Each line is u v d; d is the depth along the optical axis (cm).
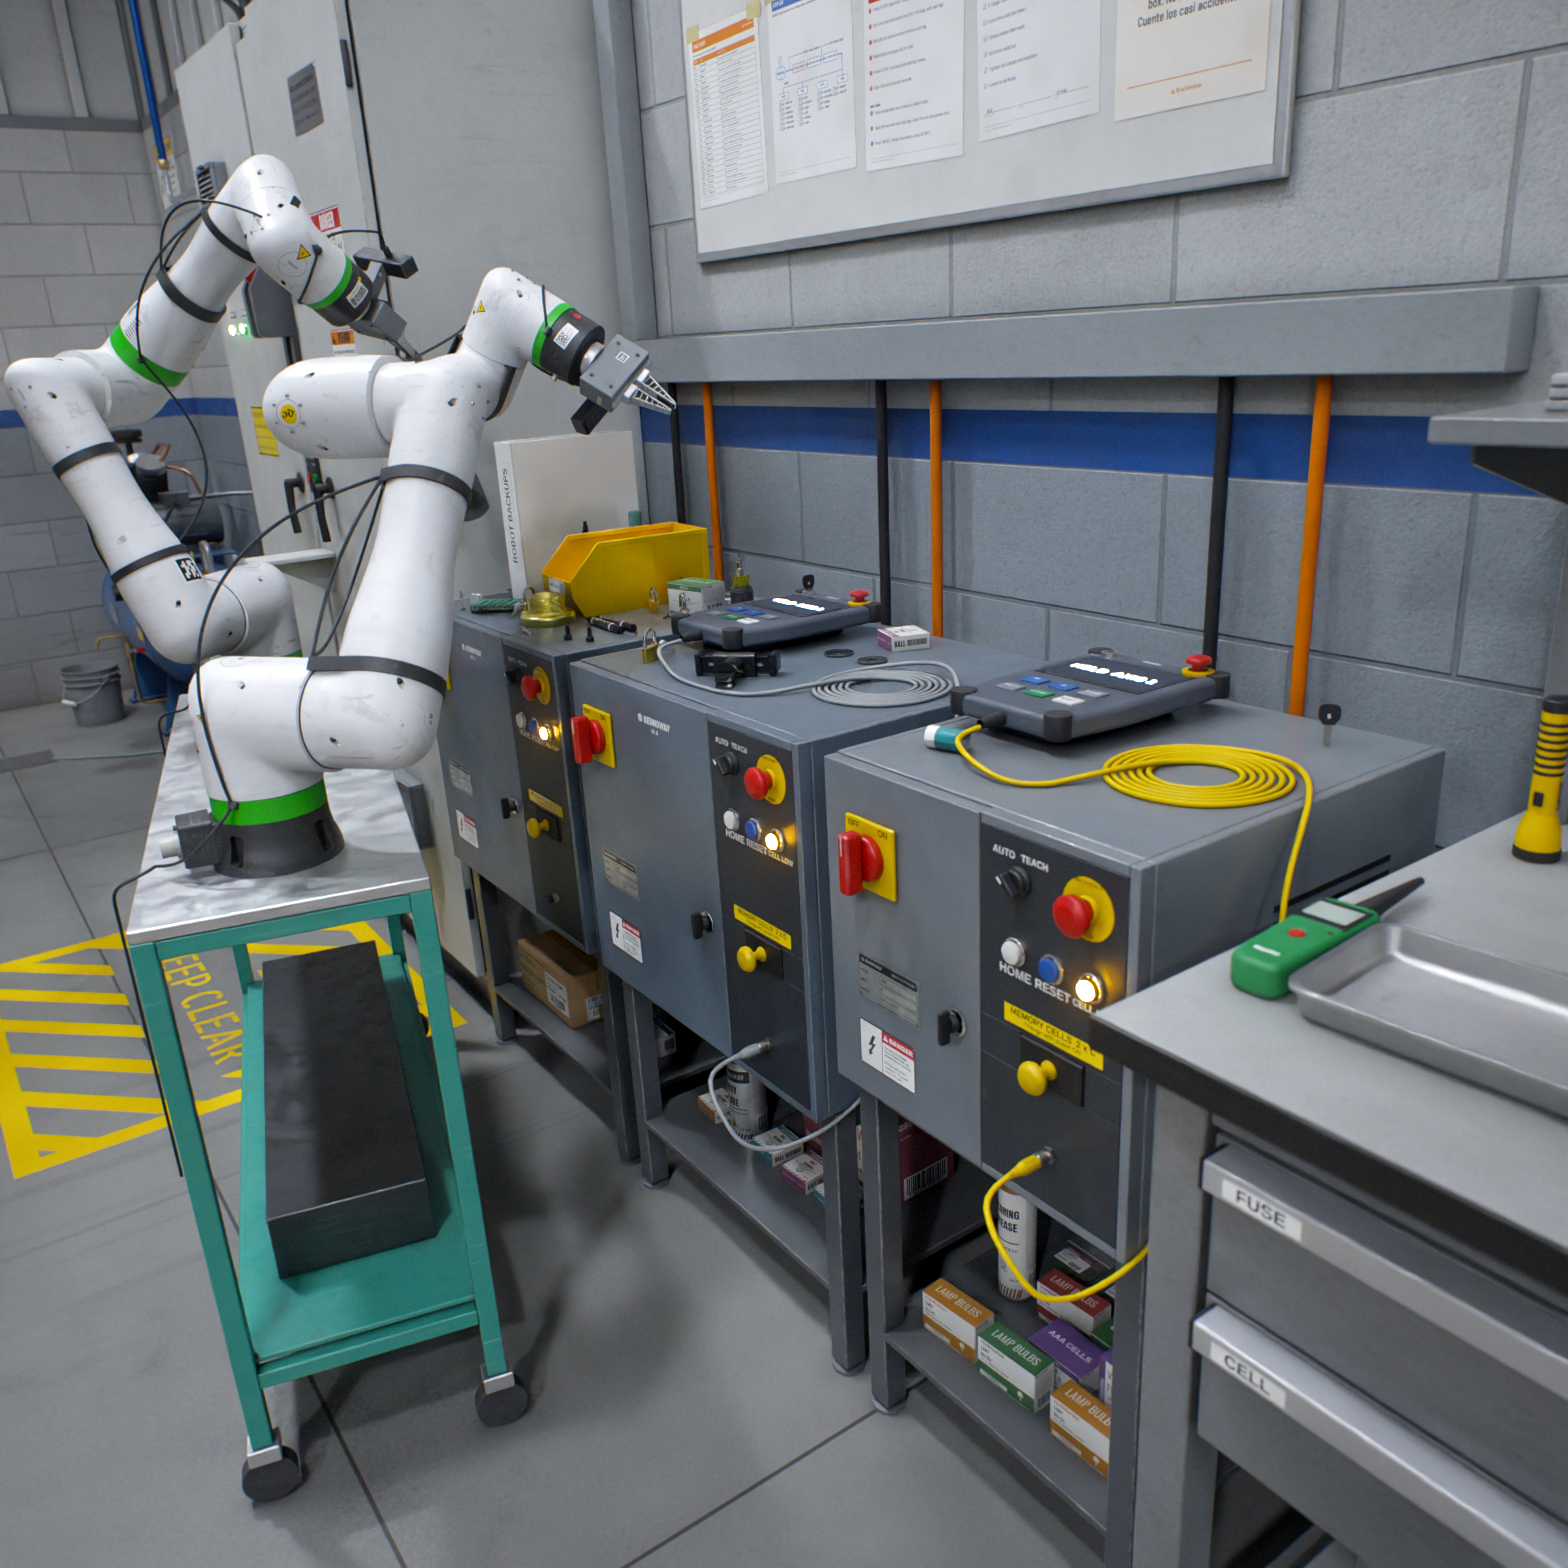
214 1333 201.1
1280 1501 162.6
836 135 201.9
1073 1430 153.1
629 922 202.7
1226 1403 105.0
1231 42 145.4
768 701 170.5
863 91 194.8
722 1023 184.6
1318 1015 96.9
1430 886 119.8
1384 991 101.2
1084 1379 158.6
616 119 245.2
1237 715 153.4
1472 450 108.2
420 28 230.2
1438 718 145.8
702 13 222.2
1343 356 139.5
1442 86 129.9
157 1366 195.0
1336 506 149.8
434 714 151.0
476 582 261.3
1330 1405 93.2
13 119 537.4
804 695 172.4
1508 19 123.7
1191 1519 113.7
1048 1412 159.9
